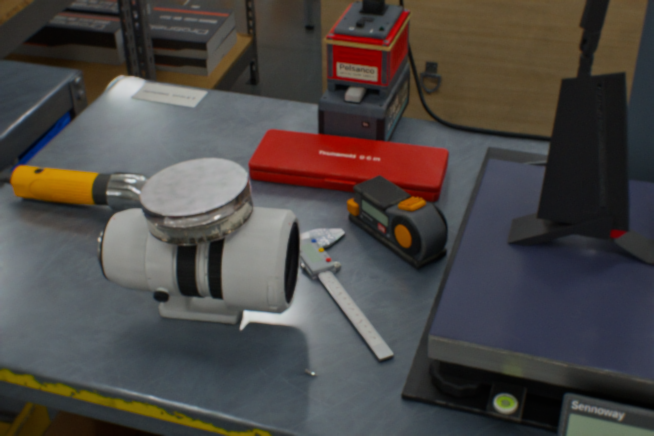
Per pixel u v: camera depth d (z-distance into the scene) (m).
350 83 1.279
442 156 1.235
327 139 1.275
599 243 0.980
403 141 1.318
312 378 0.947
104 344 0.991
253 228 0.935
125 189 1.144
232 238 0.931
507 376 0.887
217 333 1.003
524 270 0.945
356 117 1.268
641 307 0.897
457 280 0.934
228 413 0.910
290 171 1.218
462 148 1.301
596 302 0.904
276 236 0.928
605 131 0.882
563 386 0.873
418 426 0.894
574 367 0.841
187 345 0.988
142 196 0.932
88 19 3.537
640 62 1.077
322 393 0.930
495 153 1.274
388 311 1.028
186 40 3.376
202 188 0.930
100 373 0.957
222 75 3.440
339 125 1.283
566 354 0.847
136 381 0.947
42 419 1.824
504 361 0.862
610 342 0.859
